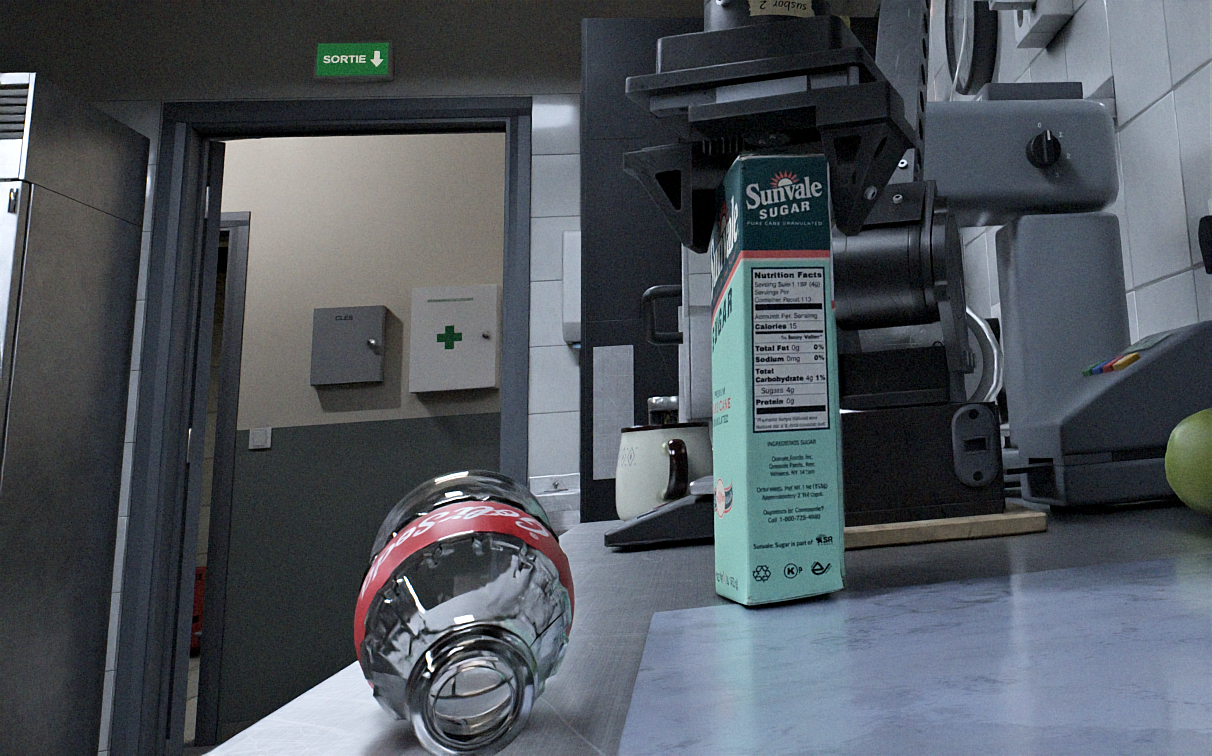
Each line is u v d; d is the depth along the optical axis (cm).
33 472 321.4
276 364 555.3
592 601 58.5
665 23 332.1
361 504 549.1
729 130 56.6
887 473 79.0
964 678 32.2
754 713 30.0
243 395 549.5
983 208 130.1
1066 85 169.7
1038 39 196.3
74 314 344.2
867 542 74.9
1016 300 130.2
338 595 538.8
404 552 31.6
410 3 425.3
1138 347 97.5
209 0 411.6
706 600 55.3
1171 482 74.8
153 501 372.9
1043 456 92.2
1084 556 61.1
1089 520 83.3
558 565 32.8
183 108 400.4
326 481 548.4
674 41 57.0
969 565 61.2
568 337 400.8
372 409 559.2
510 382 402.0
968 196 128.9
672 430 127.5
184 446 387.2
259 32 412.5
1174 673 30.8
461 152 594.1
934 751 25.1
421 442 560.2
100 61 400.0
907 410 80.0
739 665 36.9
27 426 318.9
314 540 541.9
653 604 55.4
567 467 400.7
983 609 44.4
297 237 569.7
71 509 340.7
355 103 412.0
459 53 424.7
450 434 563.5
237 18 412.1
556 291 412.9
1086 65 180.8
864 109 54.0
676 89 56.3
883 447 79.3
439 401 565.8
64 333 338.5
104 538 359.4
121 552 369.0
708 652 39.7
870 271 79.7
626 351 309.9
